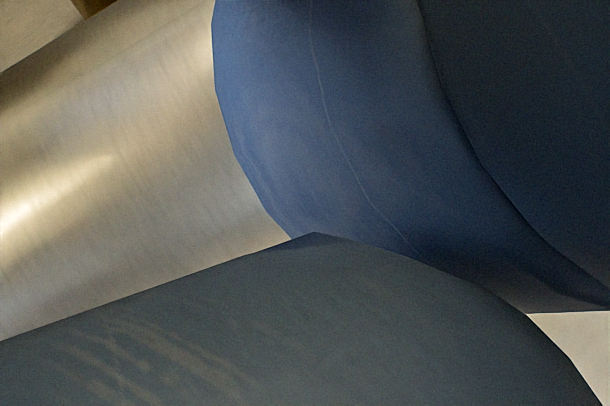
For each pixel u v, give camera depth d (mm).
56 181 89
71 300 90
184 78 88
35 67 97
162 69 89
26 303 90
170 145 88
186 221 89
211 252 90
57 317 91
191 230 89
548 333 94
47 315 91
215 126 87
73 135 90
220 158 87
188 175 88
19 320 91
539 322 96
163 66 89
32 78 95
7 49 239
